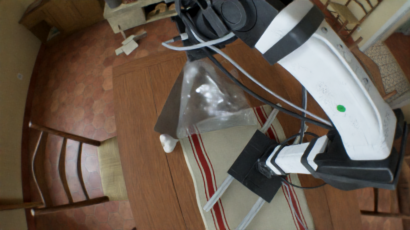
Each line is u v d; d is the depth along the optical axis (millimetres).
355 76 105
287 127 618
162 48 1700
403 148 100
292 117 631
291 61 138
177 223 511
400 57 1803
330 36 109
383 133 100
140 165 579
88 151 1343
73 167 1289
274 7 103
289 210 512
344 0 1530
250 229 497
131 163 581
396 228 926
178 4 176
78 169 700
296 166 298
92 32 1871
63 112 1479
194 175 566
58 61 1736
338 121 141
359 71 107
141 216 517
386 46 1865
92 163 1307
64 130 1411
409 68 1723
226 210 523
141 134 617
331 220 483
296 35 108
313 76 132
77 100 1521
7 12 1035
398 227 925
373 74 615
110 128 1415
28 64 1506
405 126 108
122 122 634
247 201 532
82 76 1622
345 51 109
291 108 644
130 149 598
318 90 139
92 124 1430
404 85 1578
